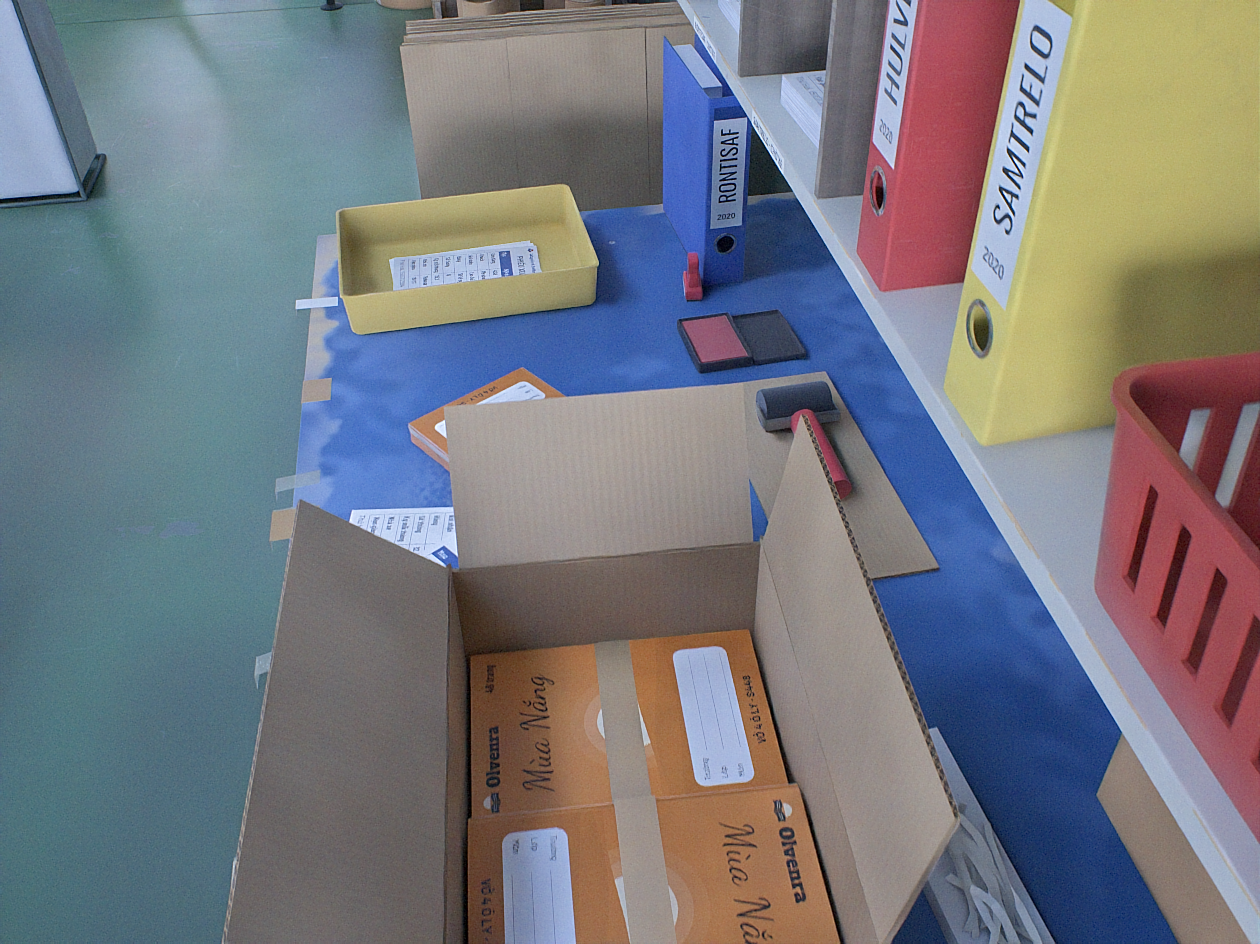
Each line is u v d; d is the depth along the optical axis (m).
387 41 4.658
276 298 3.133
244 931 0.586
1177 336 0.639
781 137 0.988
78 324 3.047
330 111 4.117
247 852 0.617
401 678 0.781
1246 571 0.426
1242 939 0.645
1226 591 0.443
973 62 0.694
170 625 2.210
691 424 0.909
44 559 2.357
